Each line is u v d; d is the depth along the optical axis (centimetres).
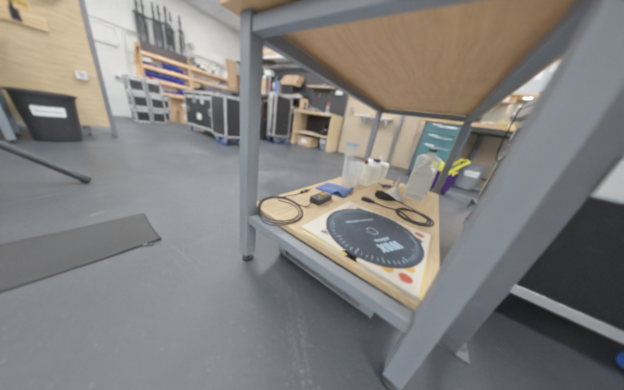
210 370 35.1
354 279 38.3
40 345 33.9
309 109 408.1
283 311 48.7
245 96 42.8
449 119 103.3
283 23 32.6
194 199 98.0
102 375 31.8
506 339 51.3
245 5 35.5
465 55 39.1
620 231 38.9
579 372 45.6
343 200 76.3
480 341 49.6
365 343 44.5
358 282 37.7
